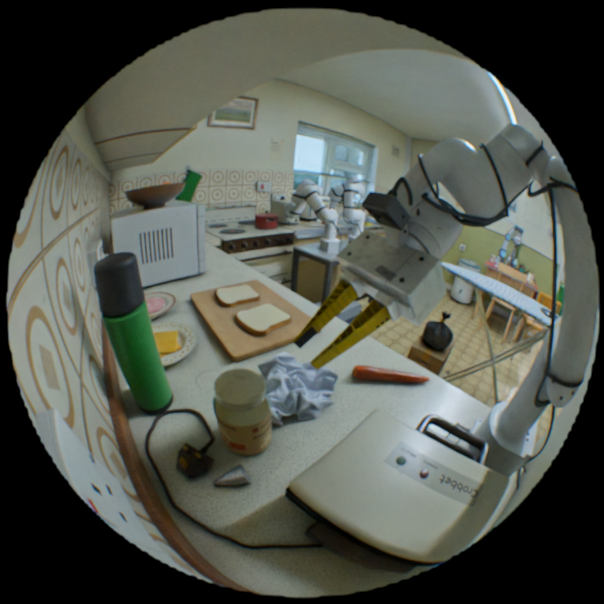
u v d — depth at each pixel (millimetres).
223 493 247
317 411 389
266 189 2092
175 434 321
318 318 329
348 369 512
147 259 724
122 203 1346
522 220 2274
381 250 312
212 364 487
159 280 784
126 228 629
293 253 1762
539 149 118
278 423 357
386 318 291
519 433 216
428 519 149
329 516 174
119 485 92
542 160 126
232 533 189
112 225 589
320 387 451
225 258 1100
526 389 225
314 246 1774
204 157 1627
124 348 275
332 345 295
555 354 133
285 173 2171
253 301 703
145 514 134
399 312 290
